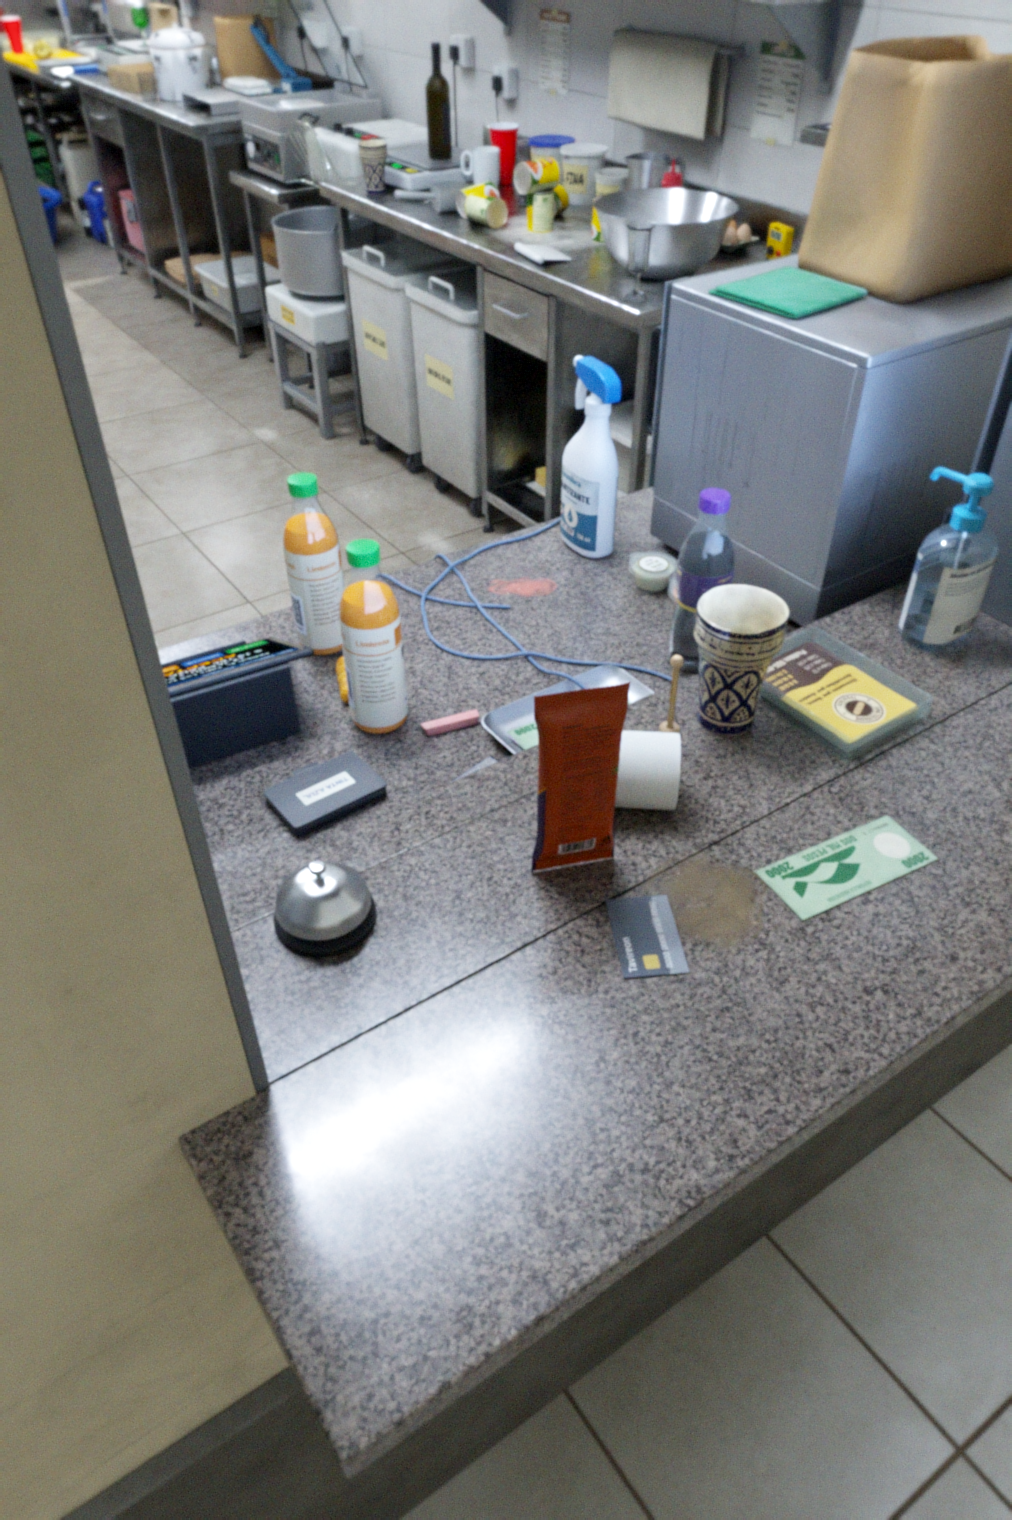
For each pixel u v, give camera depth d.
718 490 1.199
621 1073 0.790
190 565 3.319
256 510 3.601
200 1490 1.015
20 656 0.494
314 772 1.150
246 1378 1.003
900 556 1.392
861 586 1.375
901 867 0.950
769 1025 0.822
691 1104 0.770
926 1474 1.447
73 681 0.516
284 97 4.096
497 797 1.023
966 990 0.848
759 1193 1.553
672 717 1.054
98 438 0.462
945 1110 1.870
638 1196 0.717
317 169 3.732
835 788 1.033
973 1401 1.516
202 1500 1.029
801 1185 1.661
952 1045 1.733
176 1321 0.879
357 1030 0.819
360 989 0.849
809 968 0.865
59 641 0.501
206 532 3.482
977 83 1.148
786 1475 1.446
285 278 3.816
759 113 2.741
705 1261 1.581
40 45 5.532
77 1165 0.706
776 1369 1.548
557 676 1.313
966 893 0.928
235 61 4.473
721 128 2.860
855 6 2.430
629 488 2.779
